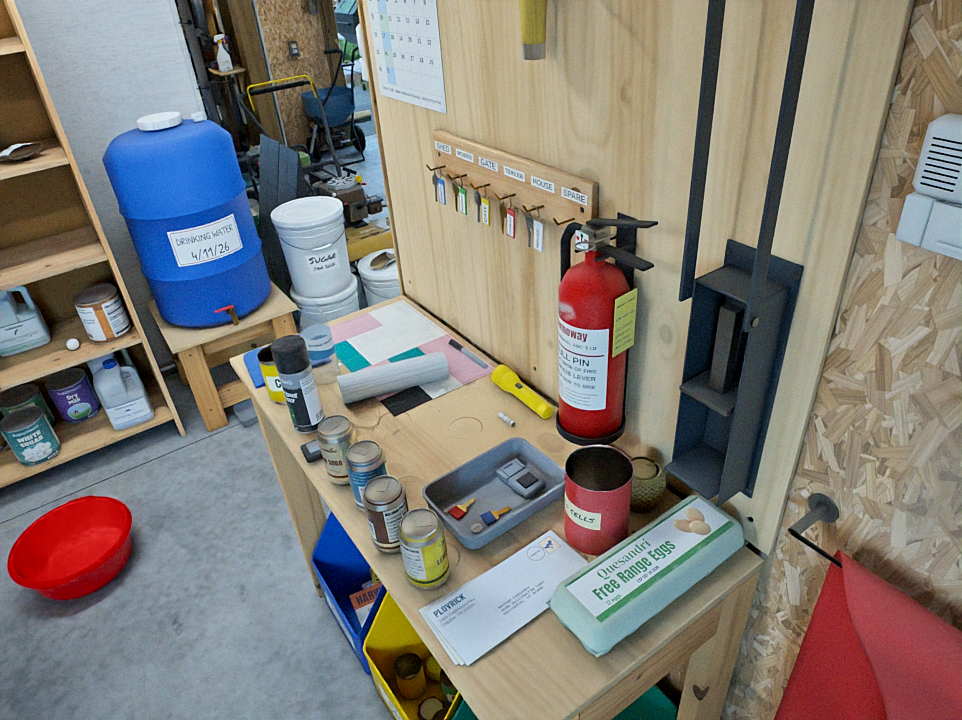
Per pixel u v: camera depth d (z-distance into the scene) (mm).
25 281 2194
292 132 6013
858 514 834
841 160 674
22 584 2001
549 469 1148
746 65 722
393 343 1569
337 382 1453
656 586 877
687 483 936
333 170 5762
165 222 2367
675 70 803
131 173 2269
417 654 1830
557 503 1109
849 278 729
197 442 2743
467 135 1243
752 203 783
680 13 766
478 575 998
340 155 6138
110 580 2144
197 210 2378
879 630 732
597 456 1028
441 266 1540
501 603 947
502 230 1199
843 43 628
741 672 1168
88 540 2317
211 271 2509
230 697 1796
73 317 2688
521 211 1189
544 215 1109
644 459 1076
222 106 6779
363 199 3612
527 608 937
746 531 1004
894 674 732
